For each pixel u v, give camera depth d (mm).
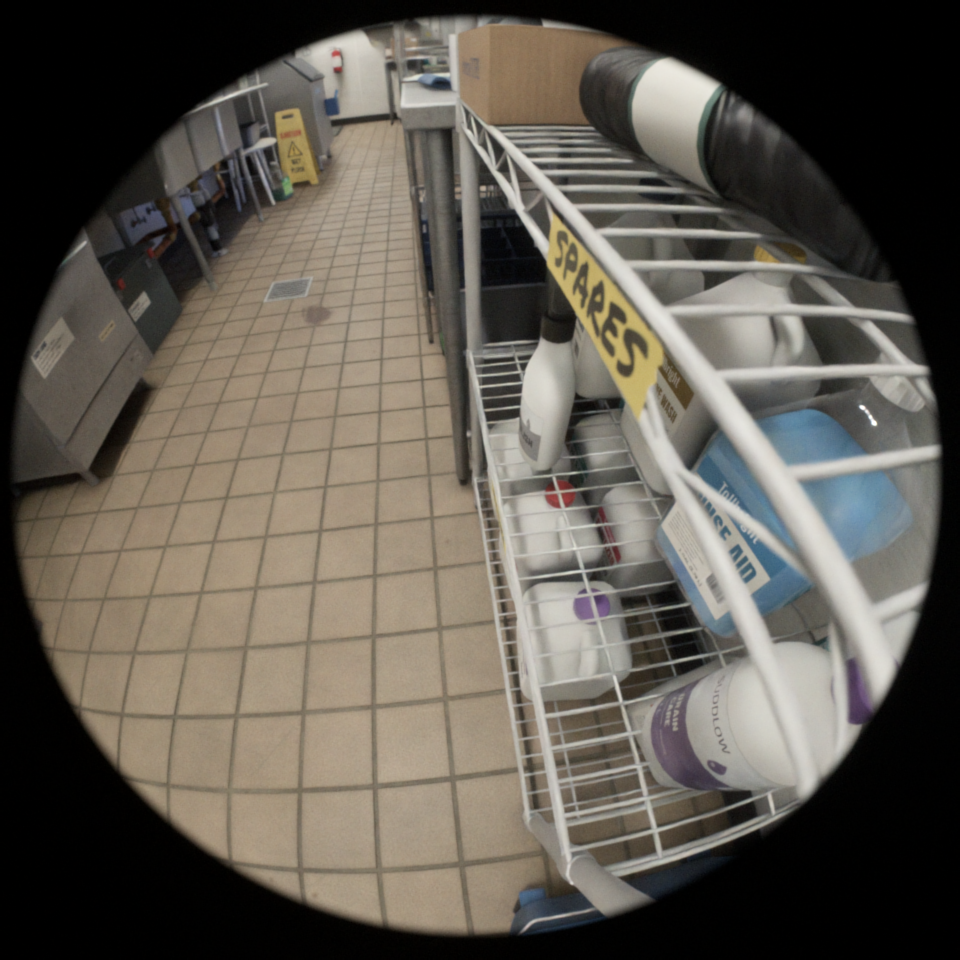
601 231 136
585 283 141
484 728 791
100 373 1169
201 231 2668
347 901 590
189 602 961
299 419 1363
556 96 264
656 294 484
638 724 613
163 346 1701
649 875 552
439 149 526
